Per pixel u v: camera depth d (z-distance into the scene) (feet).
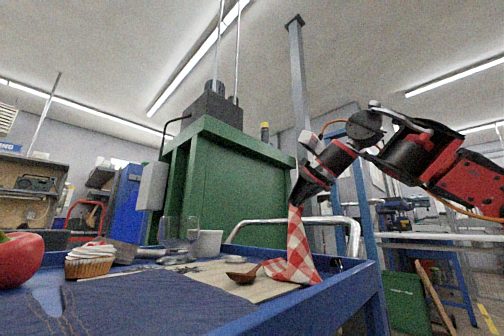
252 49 7.398
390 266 7.997
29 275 0.839
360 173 3.204
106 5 5.968
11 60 8.005
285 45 7.222
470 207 0.788
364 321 2.663
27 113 11.629
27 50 7.538
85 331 0.455
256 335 0.341
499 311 7.376
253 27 6.581
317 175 1.106
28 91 9.524
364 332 2.636
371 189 8.921
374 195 9.138
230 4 5.907
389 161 0.955
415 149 0.901
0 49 7.507
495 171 0.729
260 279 0.956
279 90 9.603
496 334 5.760
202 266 1.241
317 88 9.438
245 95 9.994
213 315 0.544
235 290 0.787
